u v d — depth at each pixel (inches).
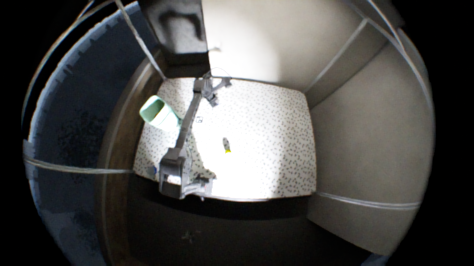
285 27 21.67
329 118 45.27
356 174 24.78
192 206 51.33
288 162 32.35
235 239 44.19
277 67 37.59
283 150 33.81
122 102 50.43
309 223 45.01
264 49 30.94
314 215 40.92
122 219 39.47
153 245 38.42
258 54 33.42
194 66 89.56
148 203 49.72
